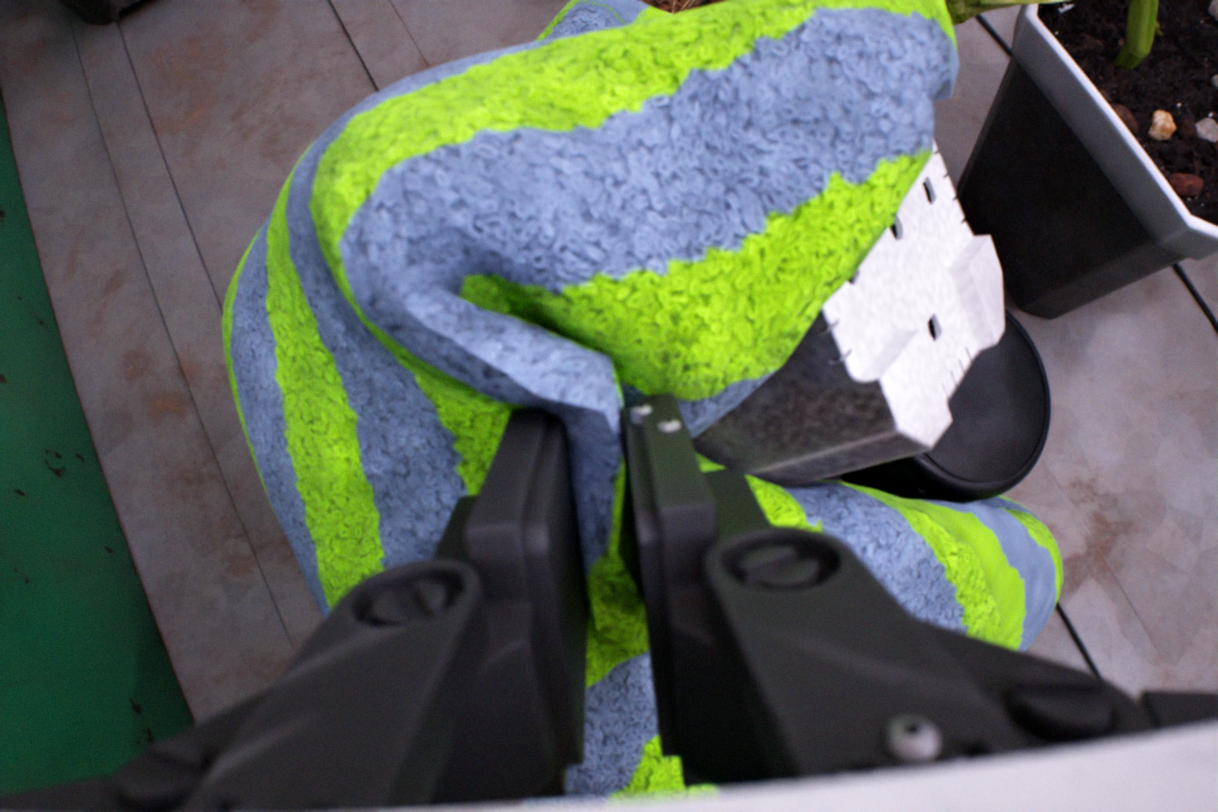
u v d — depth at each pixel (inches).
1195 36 7.10
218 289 10.99
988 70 10.83
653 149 3.43
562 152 3.29
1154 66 7.07
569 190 3.25
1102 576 9.04
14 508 8.22
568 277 3.32
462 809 2.29
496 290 3.64
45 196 11.68
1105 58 7.28
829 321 4.00
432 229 3.05
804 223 3.43
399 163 3.13
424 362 3.52
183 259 11.02
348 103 11.52
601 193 3.31
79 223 11.49
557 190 3.22
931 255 5.00
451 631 2.06
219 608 9.95
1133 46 6.88
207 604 9.97
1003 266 9.80
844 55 3.36
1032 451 6.71
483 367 3.30
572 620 3.14
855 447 4.35
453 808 2.26
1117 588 8.99
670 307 3.50
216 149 11.55
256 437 5.57
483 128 3.24
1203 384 9.56
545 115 3.36
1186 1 7.23
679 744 2.80
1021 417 6.66
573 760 2.88
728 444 4.83
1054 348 9.83
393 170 3.13
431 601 2.27
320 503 5.19
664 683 2.74
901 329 4.56
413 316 3.10
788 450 4.58
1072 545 9.16
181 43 12.13
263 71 11.81
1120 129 6.41
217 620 9.92
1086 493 9.39
